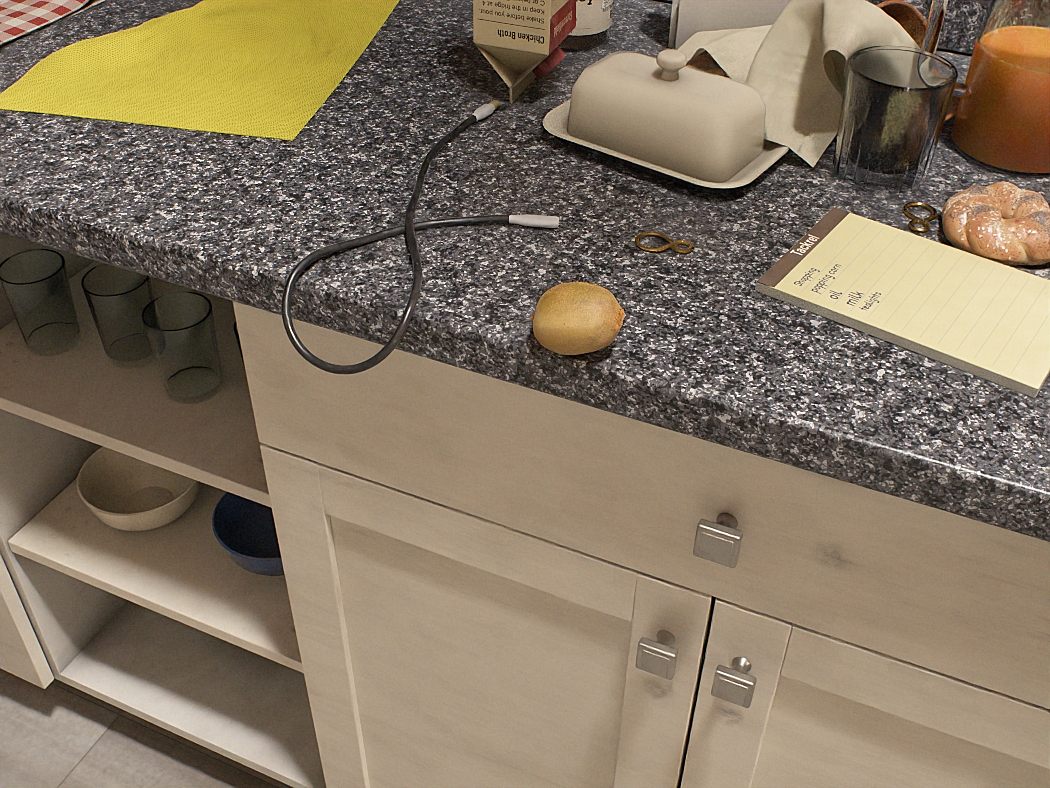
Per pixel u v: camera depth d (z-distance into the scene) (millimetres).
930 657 749
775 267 764
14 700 1561
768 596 780
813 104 913
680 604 824
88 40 1036
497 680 999
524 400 767
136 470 1363
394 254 786
